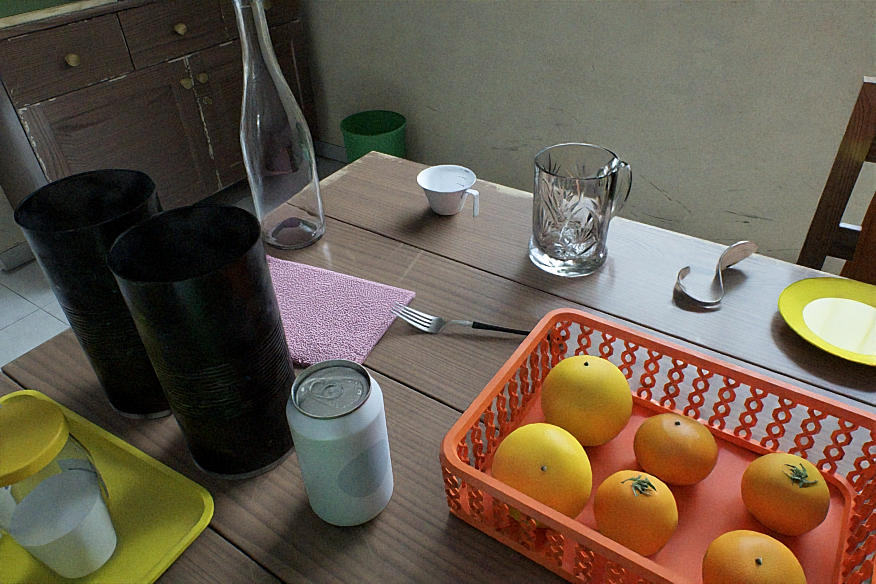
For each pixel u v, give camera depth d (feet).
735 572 1.266
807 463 1.437
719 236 6.354
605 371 1.608
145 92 6.341
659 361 1.965
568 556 1.440
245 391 1.499
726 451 1.662
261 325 1.457
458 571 1.434
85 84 5.803
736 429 1.662
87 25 5.655
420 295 2.283
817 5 4.908
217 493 1.625
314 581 1.426
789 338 2.030
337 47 7.929
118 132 6.215
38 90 5.487
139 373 1.735
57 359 2.067
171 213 1.513
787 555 1.284
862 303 2.121
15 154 5.937
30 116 5.499
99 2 5.673
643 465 1.566
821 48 5.039
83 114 5.899
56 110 5.663
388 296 2.250
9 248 6.905
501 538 1.461
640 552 1.374
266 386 1.540
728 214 6.182
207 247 1.596
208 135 7.102
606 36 5.955
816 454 1.661
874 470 1.473
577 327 2.110
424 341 2.078
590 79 6.265
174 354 1.390
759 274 2.317
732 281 2.288
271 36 7.402
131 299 1.328
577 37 6.119
